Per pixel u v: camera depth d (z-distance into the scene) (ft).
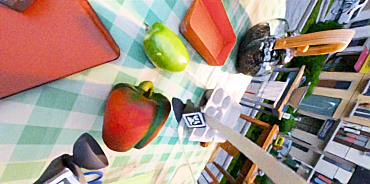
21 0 0.207
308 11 8.772
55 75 0.277
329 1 12.731
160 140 0.651
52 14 0.243
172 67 0.399
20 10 0.214
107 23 0.332
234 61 0.867
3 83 0.234
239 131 9.087
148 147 0.610
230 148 4.868
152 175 0.713
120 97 0.256
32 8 0.226
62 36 0.262
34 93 0.290
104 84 0.381
